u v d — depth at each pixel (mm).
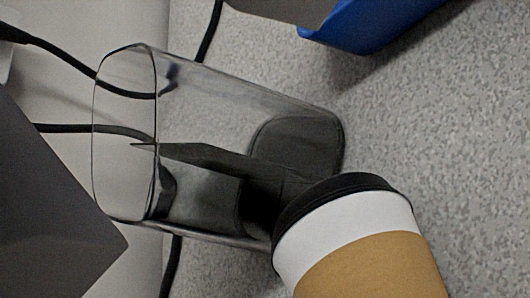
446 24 326
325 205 273
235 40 504
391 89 348
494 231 272
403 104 338
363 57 374
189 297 464
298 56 428
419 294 248
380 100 353
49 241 64
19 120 94
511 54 287
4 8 484
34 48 534
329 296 257
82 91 546
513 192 269
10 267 61
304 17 74
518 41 285
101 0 599
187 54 568
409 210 286
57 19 560
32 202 68
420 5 325
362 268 255
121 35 596
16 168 73
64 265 71
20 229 60
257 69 466
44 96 522
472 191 287
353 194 274
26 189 70
